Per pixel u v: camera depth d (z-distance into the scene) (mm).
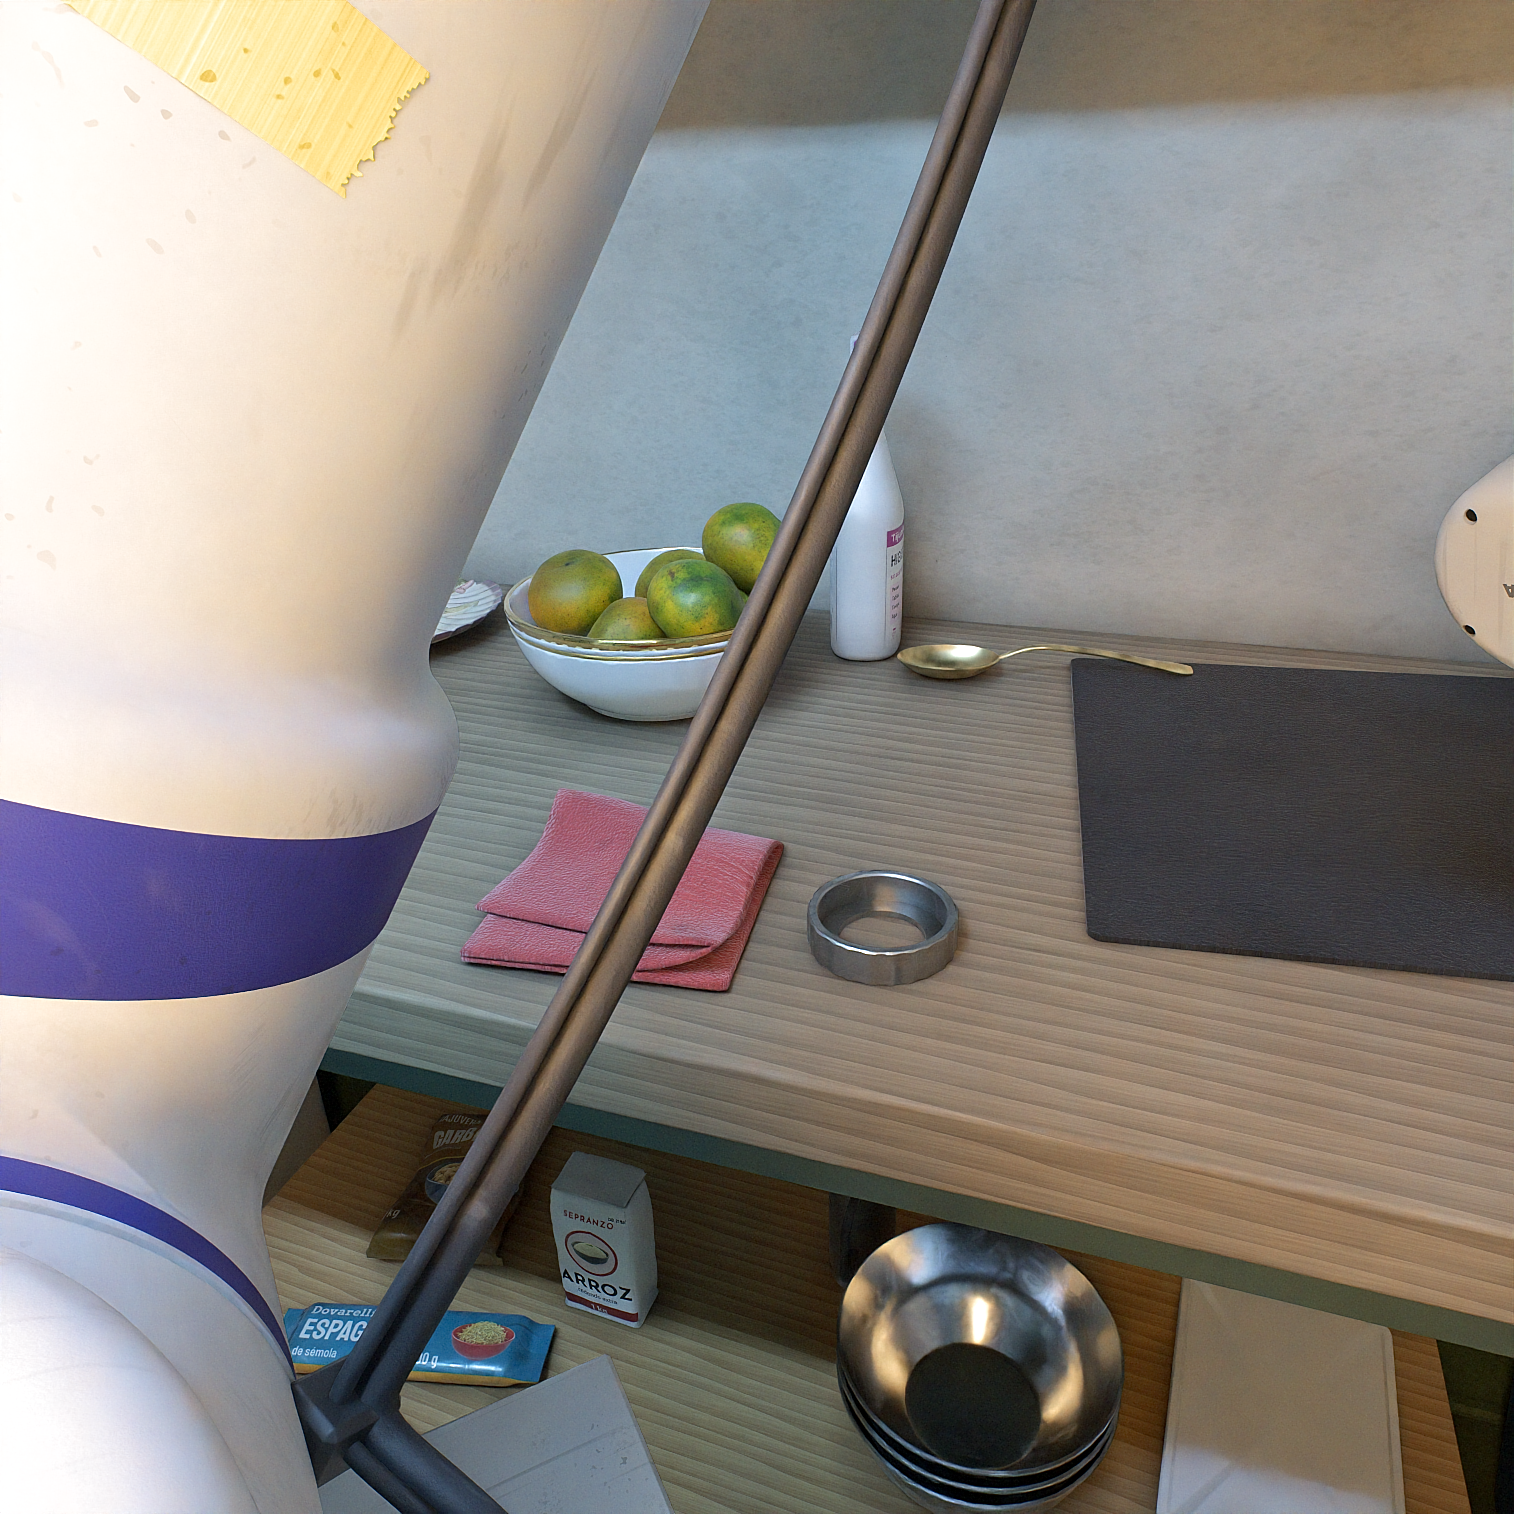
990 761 833
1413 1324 546
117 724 150
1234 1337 1041
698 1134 650
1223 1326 1051
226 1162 196
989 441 1029
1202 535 1004
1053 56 892
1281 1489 921
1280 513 977
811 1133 554
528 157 168
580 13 164
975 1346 1100
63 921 154
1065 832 740
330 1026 219
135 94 138
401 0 146
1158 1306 1183
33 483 146
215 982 175
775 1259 1249
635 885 183
